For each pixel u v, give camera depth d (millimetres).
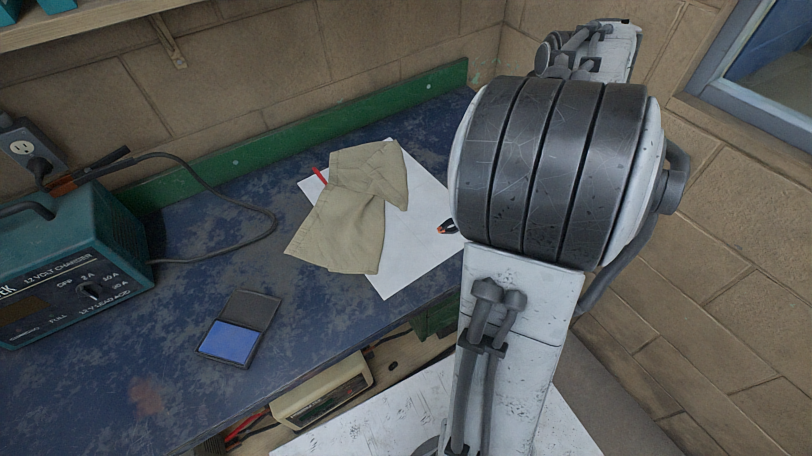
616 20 272
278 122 960
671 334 1077
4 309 640
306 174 978
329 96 985
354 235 826
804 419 845
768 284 785
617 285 1183
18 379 685
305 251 823
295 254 820
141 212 910
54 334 737
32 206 638
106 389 665
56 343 725
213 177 947
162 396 652
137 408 642
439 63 1101
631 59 269
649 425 1322
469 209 130
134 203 885
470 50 1128
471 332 152
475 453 200
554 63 166
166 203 929
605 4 825
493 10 1071
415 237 832
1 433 630
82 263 658
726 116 737
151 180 869
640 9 767
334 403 1145
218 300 763
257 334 698
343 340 696
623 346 1290
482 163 121
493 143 119
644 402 1325
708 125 751
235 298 760
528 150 114
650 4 747
